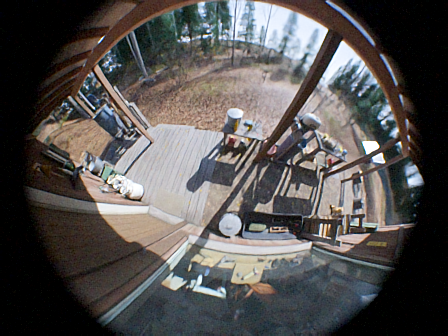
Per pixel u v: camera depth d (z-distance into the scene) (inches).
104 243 9.64
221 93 120.48
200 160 72.42
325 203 57.46
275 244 37.56
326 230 33.78
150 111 117.04
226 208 59.25
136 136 83.30
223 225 43.93
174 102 118.91
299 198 61.04
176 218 54.86
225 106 113.48
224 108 113.38
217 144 78.45
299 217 50.64
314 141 94.75
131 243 13.69
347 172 70.32
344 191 60.23
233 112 52.88
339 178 67.10
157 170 68.21
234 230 42.89
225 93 119.44
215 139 80.46
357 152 99.34
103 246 8.52
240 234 52.35
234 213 57.88
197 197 61.49
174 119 106.18
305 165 72.81
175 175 67.14
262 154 60.28
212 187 64.65
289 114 29.04
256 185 65.62
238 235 50.45
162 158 72.55
